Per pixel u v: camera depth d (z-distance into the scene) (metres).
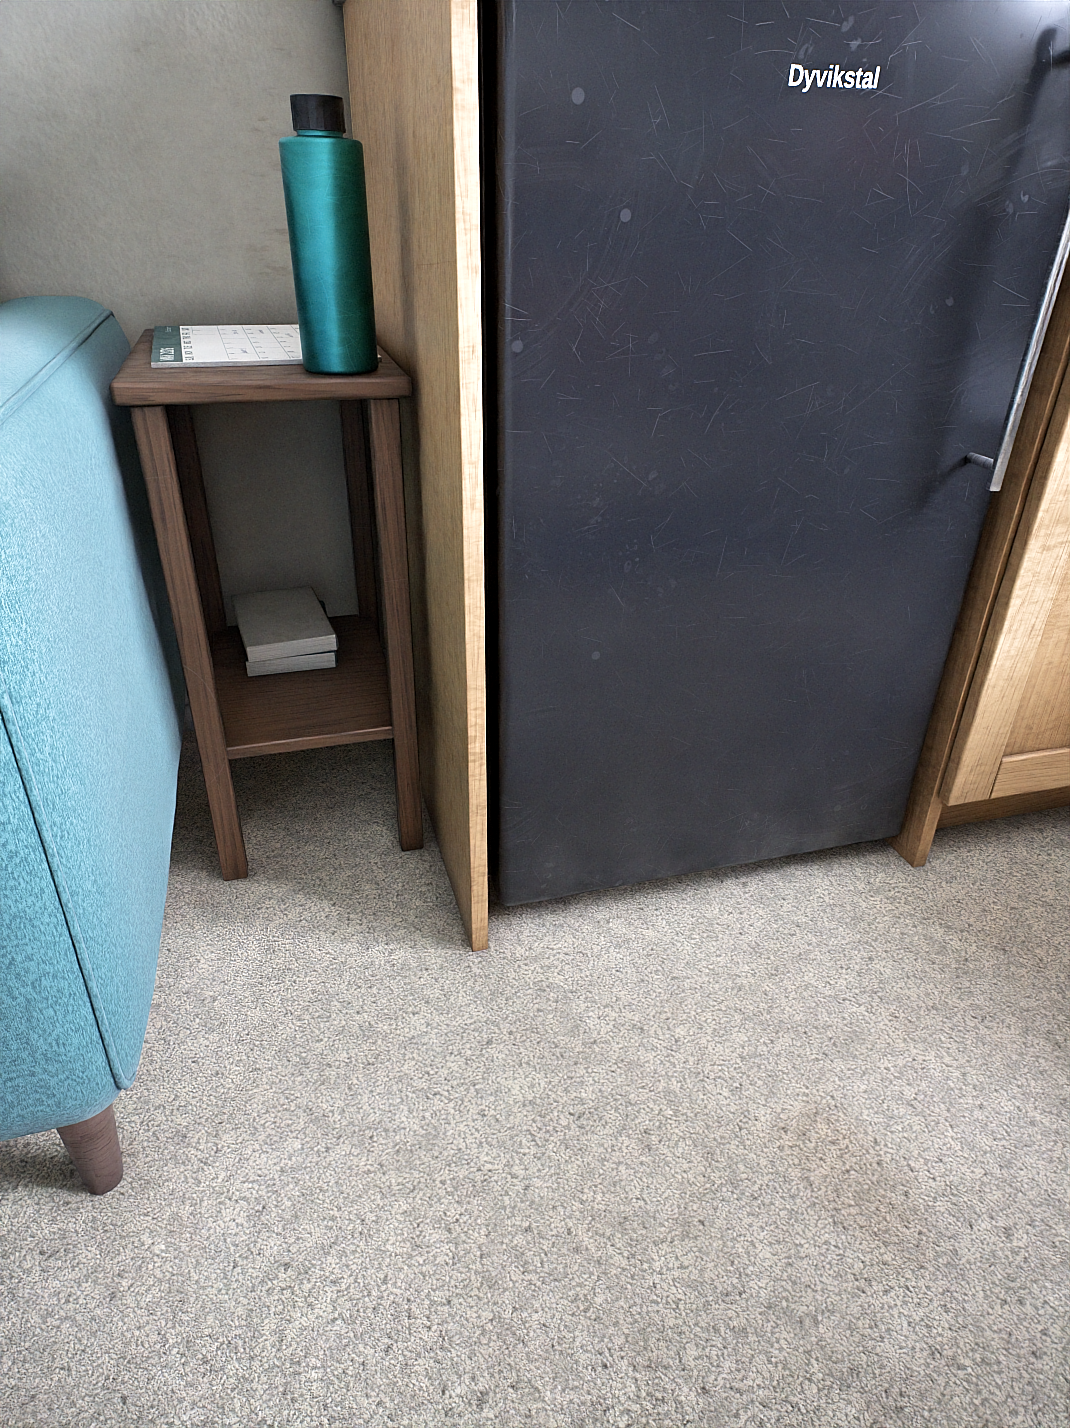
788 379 0.761
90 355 0.815
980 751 1.000
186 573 0.875
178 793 1.214
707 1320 0.653
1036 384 0.843
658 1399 0.611
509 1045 0.857
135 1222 0.710
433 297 0.730
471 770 0.849
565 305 0.682
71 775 0.525
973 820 1.179
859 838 1.061
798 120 0.668
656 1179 0.743
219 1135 0.774
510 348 0.687
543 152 0.631
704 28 0.624
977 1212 0.727
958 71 0.684
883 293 0.749
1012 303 0.786
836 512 0.837
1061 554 0.896
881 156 0.696
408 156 0.756
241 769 1.267
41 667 0.492
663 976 0.936
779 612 0.873
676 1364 0.629
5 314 0.832
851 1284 0.677
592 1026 0.878
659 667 0.865
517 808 0.899
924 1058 0.854
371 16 0.840
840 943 0.983
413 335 0.840
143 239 1.065
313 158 0.746
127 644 0.748
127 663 0.737
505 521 0.753
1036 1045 0.870
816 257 0.719
